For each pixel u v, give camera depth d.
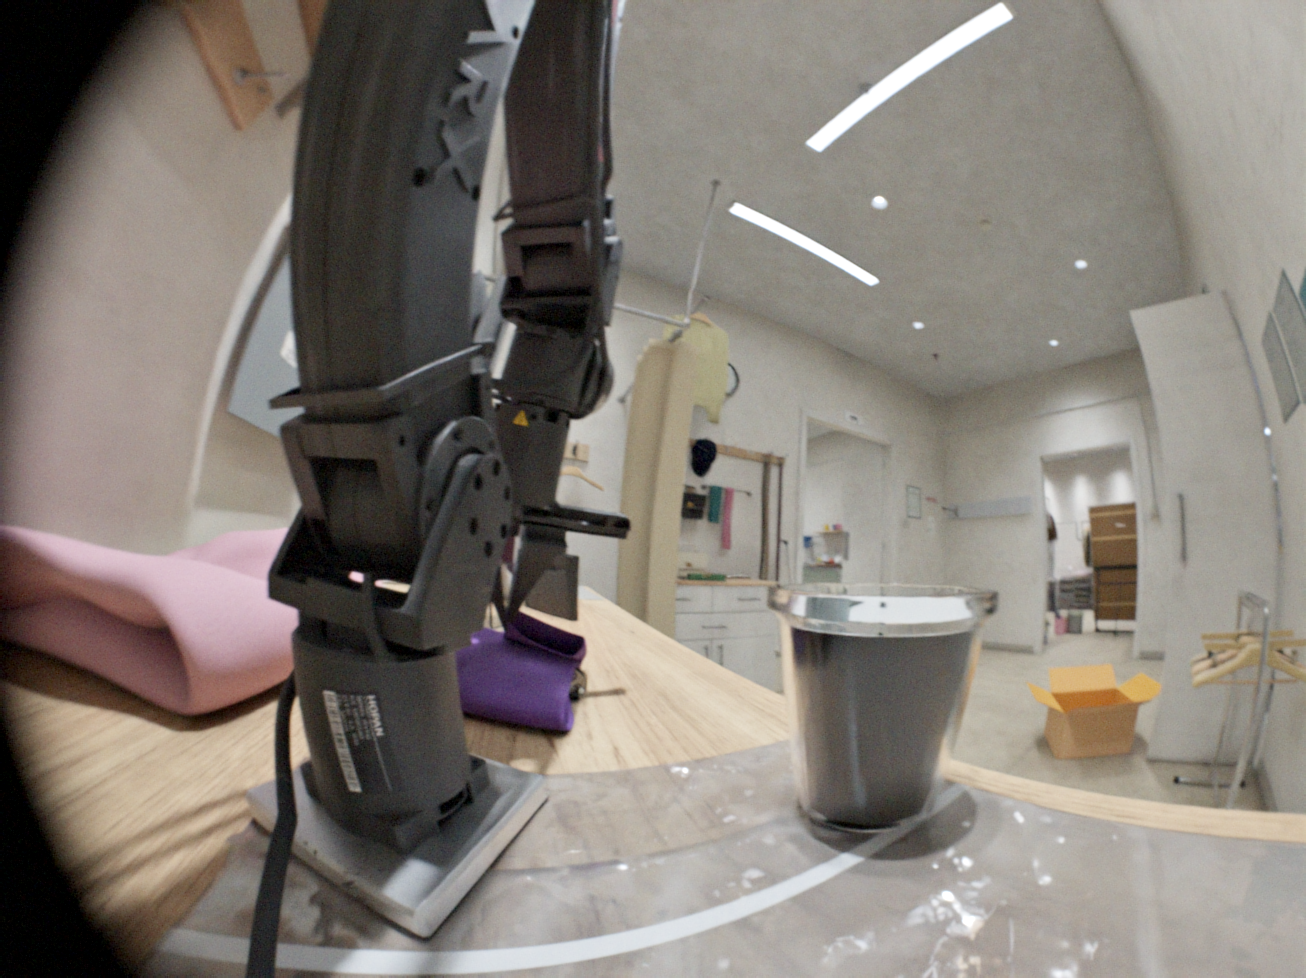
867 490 4.168
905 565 3.979
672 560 1.537
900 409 4.180
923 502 4.263
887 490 4.011
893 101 1.181
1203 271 1.173
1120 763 1.122
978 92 1.032
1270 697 0.685
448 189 0.060
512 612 0.224
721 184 1.763
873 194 1.816
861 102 1.190
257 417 0.203
